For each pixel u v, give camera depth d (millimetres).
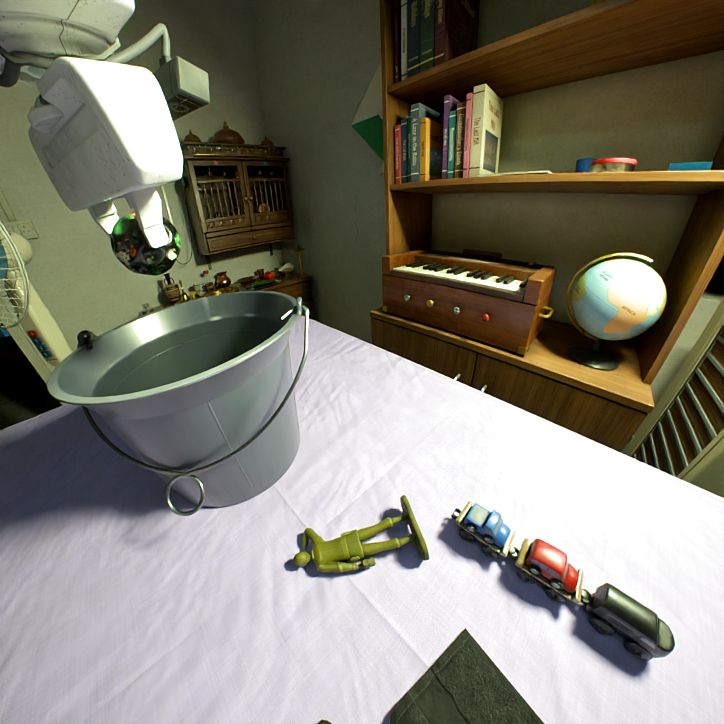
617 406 477
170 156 142
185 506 317
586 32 361
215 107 1294
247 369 243
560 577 193
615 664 157
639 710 133
